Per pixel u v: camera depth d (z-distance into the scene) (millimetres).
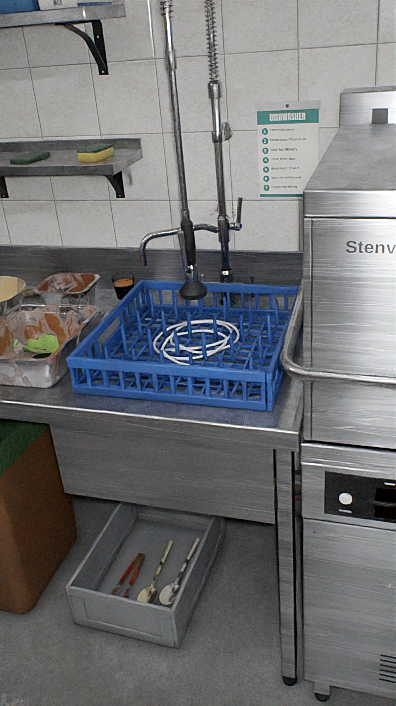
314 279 1159
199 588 2094
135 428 1488
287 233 1916
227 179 1892
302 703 1764
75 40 1830
